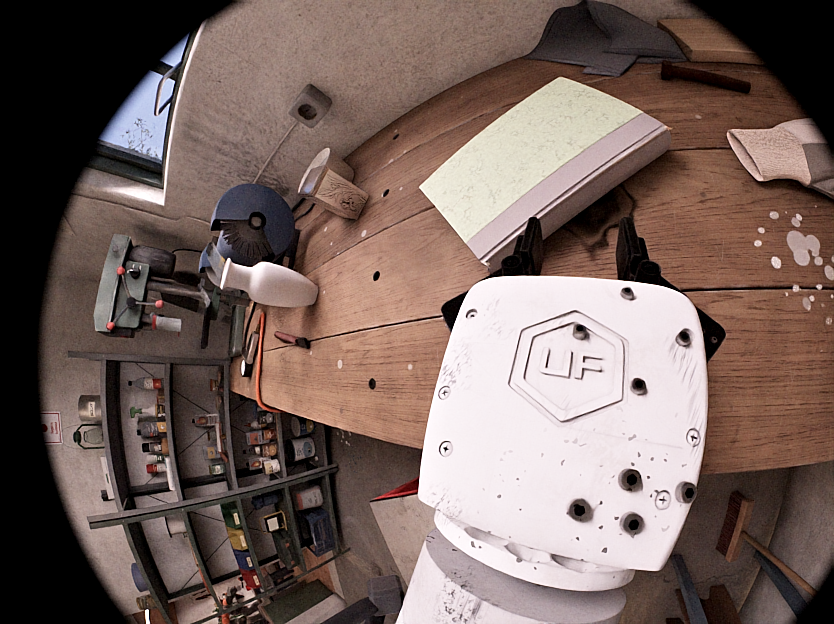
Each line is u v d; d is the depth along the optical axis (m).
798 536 0.286
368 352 0.328
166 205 0.372
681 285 0.152
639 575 0.723
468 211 0.215
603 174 0.154
